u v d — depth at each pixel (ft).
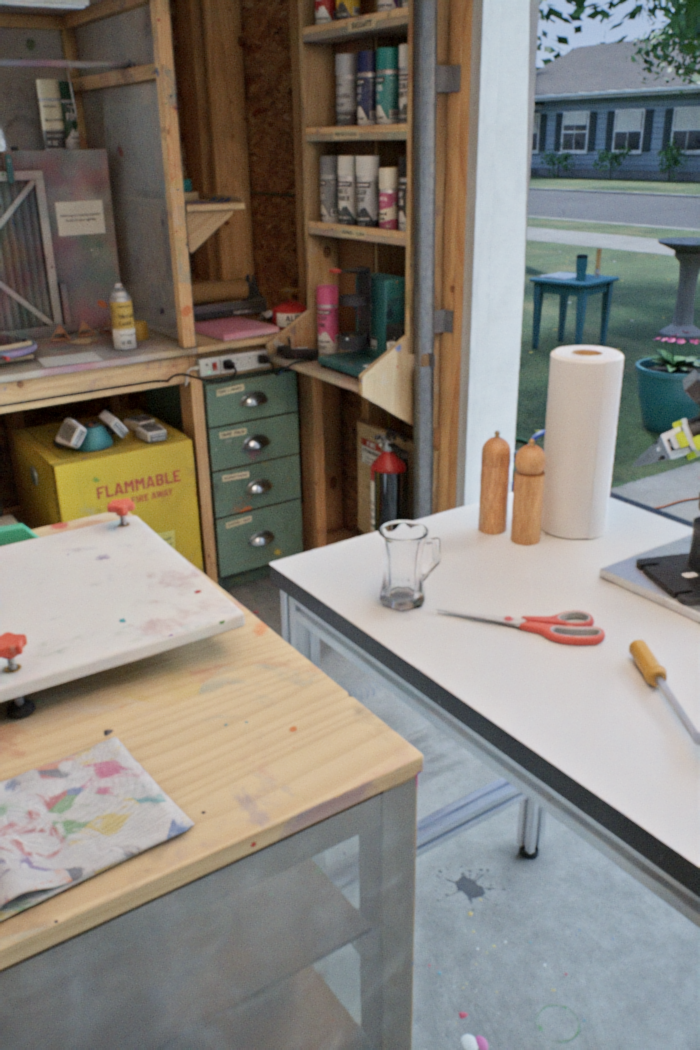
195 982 2.507
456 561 4.338
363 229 8.203
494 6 6.963
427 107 7.277
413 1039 4.999
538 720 3.143
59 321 9.440
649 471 13.423
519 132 7.539
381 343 8.356
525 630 3.706
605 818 2.775
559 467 4.436
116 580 3.173
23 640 2.622
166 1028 2.376
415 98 7.180
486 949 5.553
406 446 8.941
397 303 8.239
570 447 4.366
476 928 5.703
